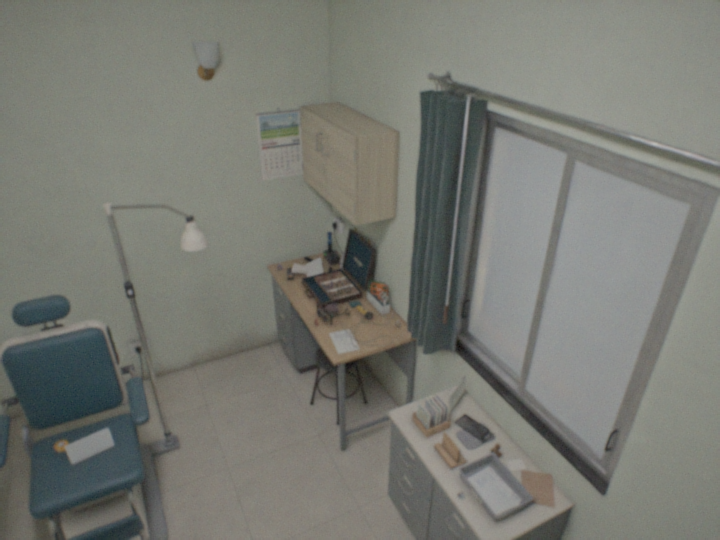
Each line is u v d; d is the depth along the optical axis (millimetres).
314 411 3591
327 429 3452
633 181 1641
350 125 2879
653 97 1478
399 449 2629
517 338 2410
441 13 2245
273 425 3477
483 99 2129
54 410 2594
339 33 3159
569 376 2112
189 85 3065
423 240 2525
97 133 2958
